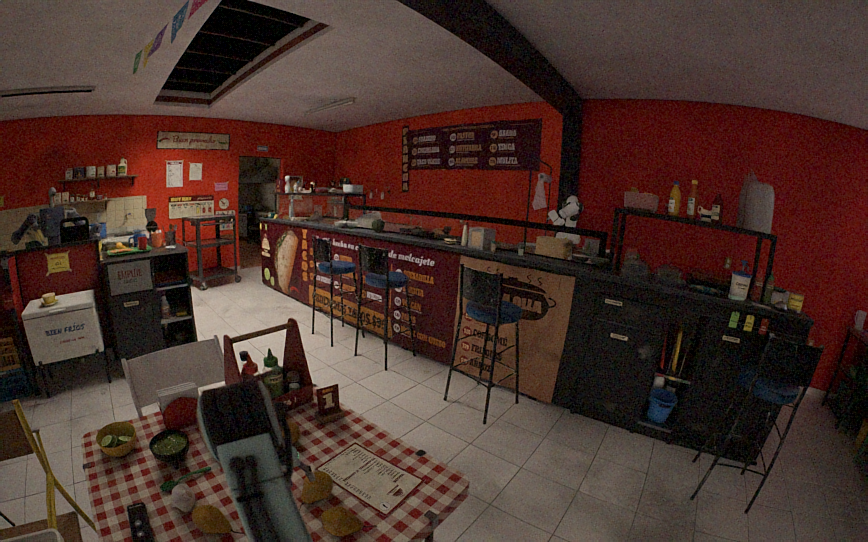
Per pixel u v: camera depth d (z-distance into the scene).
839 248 1.699
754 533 0.905
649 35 1.678
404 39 2.384
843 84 0.983
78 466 1.093
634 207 2.018
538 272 2.244
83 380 1.827
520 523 1.311
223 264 5.508
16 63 1.141
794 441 1.444
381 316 3.287
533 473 1.648
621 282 1.875
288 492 0.213
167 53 2.099
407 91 3.861
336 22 2.058
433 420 2.129
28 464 0.901
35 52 1.172
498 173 4.342
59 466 1.021
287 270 4.366
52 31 1.064
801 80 1.292
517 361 2.266
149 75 2.471
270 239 4.592
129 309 2.020
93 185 3.489
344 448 0.838
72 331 1.642
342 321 3.583
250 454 0.220
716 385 1.557
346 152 6.574
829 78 1.044
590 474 1.602
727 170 2.468
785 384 1.043
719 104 2.373
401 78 3.380
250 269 5.872
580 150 3.544
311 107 4.629
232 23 2.210
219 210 5.259
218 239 4.865
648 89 2.636
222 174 5.154
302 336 3.270
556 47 2.235
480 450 1.849
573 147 3.486
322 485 0.640
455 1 1.516
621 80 2.603
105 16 1.225
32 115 2.340
